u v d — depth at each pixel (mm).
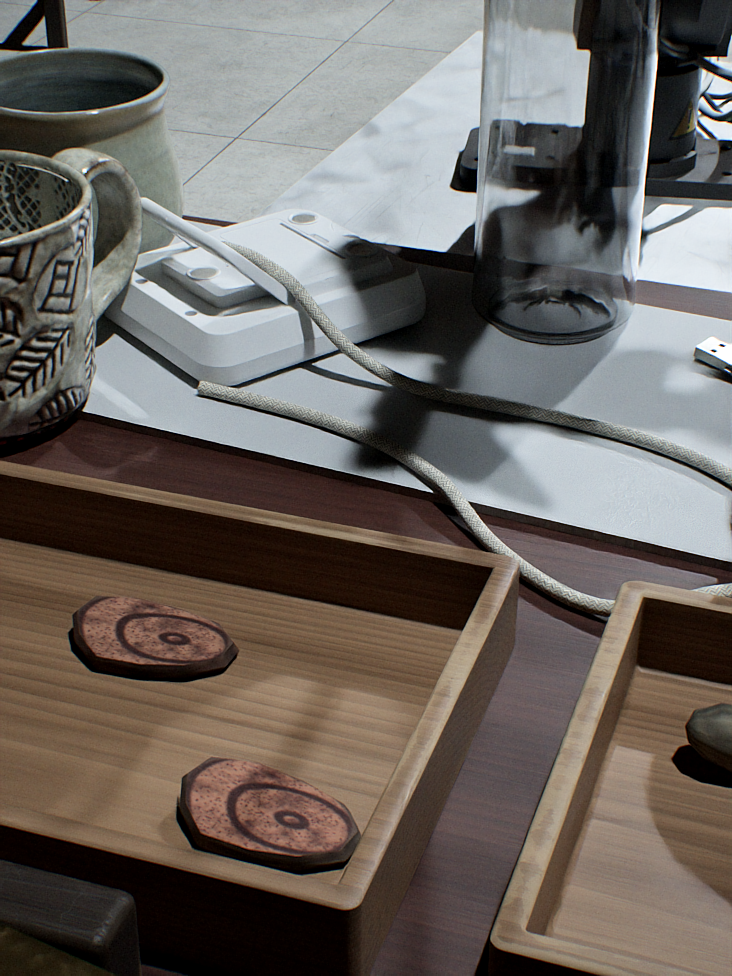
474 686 477
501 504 591
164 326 670
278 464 619
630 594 498
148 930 419
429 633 525
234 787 455
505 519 590
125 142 695
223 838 442
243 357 654
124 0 3878
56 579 548
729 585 536
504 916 391
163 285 685
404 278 693
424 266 756
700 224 952
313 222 724
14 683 503
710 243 931
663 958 415
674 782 469
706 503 593
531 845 410
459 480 604
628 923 425
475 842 457
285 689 501
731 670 501
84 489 546
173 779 468
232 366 652
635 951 417
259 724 488
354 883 399
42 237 584
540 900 404
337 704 496
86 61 746
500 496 596
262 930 406
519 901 395
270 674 507
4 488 556
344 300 678
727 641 497
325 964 405
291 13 3805
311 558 530
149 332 678
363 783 467
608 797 463
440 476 596
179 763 474
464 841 457
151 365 676
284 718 490
